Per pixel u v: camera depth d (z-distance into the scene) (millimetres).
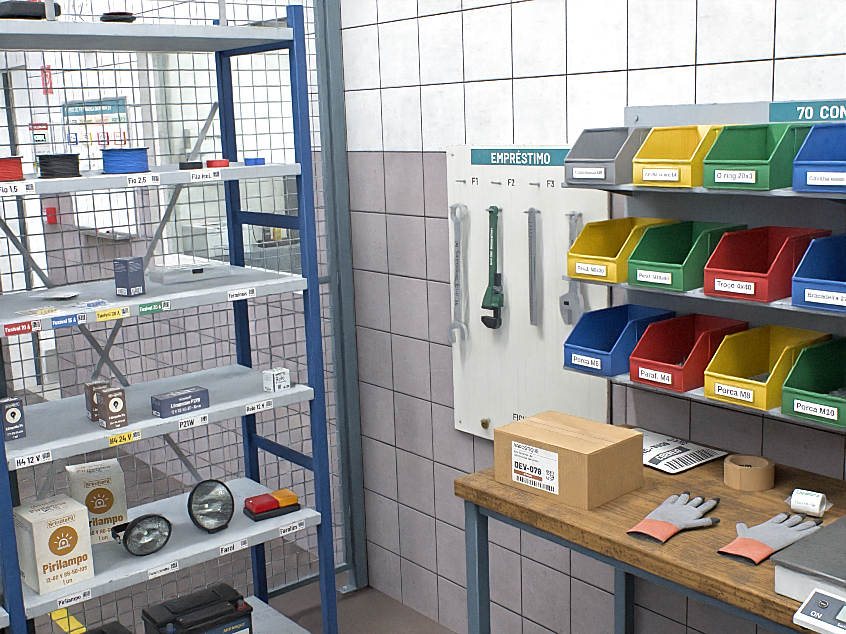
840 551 1695
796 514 2030
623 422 2679
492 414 3050
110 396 2581
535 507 2115
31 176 2592
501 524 3123
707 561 1834
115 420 2598
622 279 2307
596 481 2093
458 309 3027
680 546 1901
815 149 1956
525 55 2753
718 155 2095
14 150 6588
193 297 2648
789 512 2002
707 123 2326
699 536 1942
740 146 2143
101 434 2560
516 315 2905
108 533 2848
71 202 5424
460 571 3317
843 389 2117
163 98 4646
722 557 1848
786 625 1672
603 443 2123
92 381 2697
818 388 2089
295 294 3848
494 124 2884
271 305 3998
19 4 2370
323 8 3341
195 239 7346
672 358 2391
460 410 3163
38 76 5566
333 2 3338
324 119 3389
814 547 1715
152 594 3742
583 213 2652
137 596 3731
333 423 3778
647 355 2333
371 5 3233
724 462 2209
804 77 2146
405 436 3440
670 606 2650
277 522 2943
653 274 2207
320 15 3328
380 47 3229
